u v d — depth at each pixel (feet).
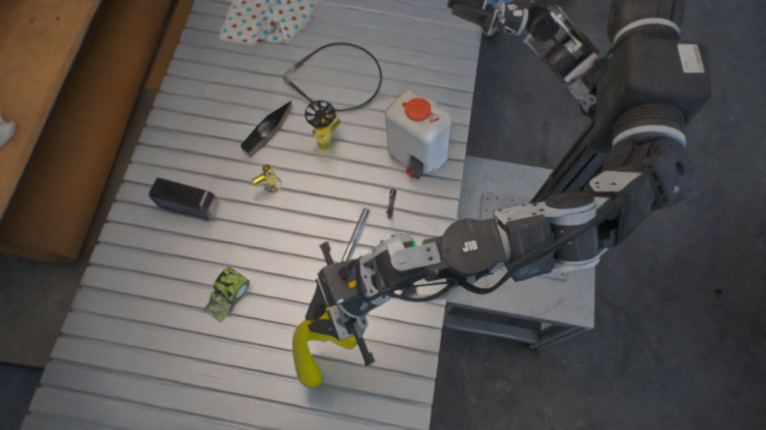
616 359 6.011
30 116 3.571
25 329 4.956
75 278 5.149
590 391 5.873
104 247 3.756
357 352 3.525
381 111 4.269
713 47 7.725
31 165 5.001
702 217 6.702
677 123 2.541
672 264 6.456
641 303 6.263
